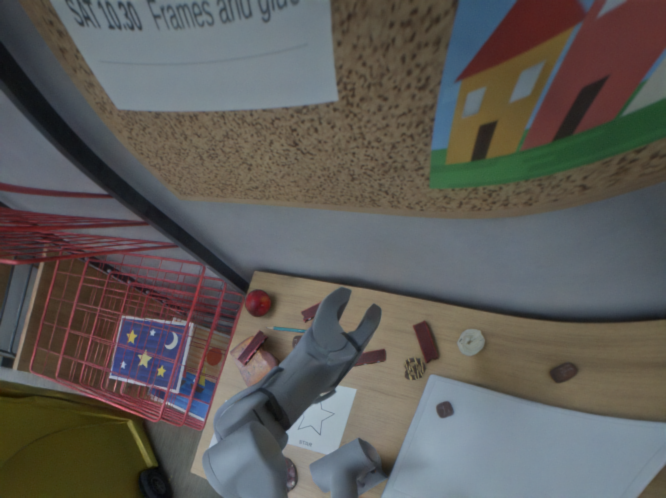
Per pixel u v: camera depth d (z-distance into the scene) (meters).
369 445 0.790
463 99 0.389
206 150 0.552
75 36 0.492
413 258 0.707
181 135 0.540
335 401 0.927
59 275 1.443
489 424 0.767
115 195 0.739
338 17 0.368
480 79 0.377
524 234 0.555
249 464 0.427
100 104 0.554
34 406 1.775
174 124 0.526
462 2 0.348
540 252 0.584
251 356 0.965
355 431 0.909
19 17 0.559
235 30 0.401
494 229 0.558
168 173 0.646
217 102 0.466
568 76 0.376
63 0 0.471
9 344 1.834
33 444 1.712
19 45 0.592
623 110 0.397
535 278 0.645
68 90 0.603
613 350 0.702
